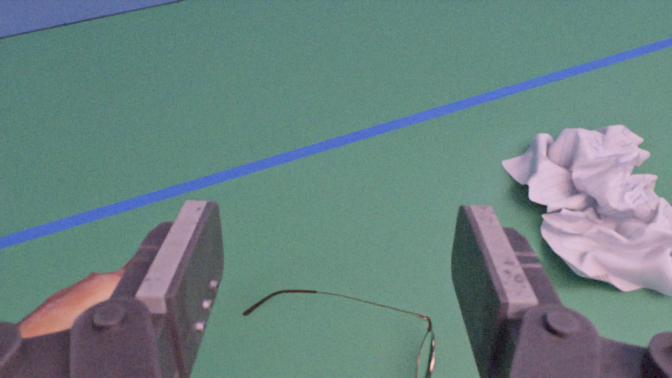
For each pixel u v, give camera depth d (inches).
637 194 17.19
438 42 24.73
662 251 15.68
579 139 18.28
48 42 24.87
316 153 20.22
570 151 18.82
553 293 3.99
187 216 4.57
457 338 15.45
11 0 24.10
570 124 21.17
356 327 15.68
